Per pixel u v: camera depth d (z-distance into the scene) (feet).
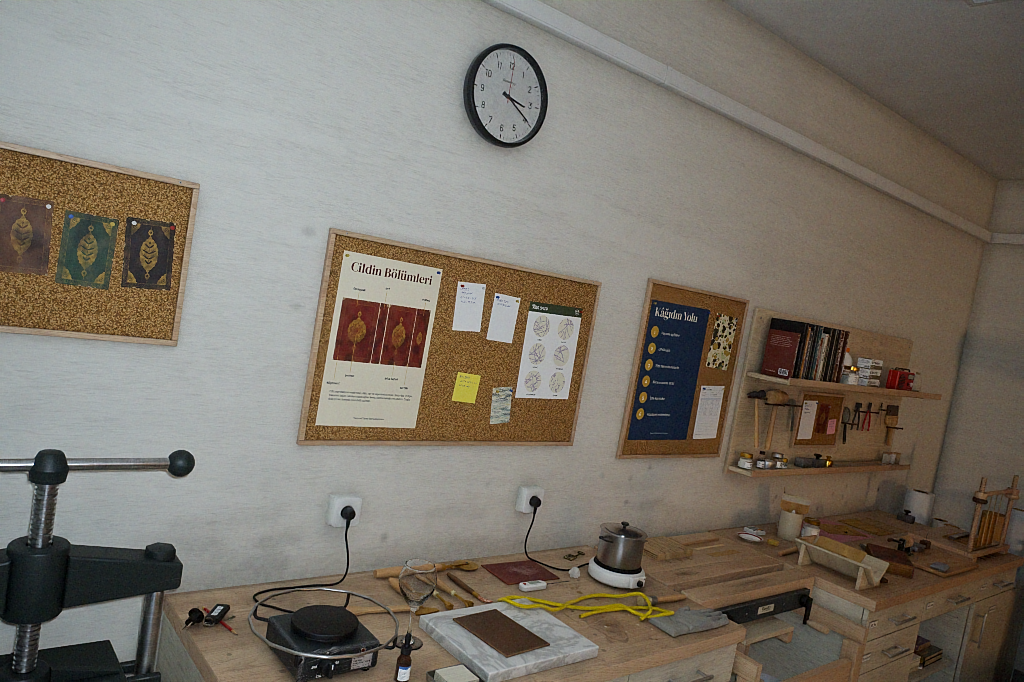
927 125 12.638
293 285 6.370
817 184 11.162
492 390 7.853
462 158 7.221
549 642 6.206
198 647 5.387
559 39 7.724
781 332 10.480
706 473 10.551
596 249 8.525
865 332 12.693
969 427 15.389
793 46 10.247
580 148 8.137
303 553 6.825
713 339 10.092
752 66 9.764
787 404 11.365
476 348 7.636
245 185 5.990
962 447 15.456
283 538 6.678
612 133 8.397
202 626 5.689
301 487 6.710
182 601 6.024
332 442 6.767
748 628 8.636
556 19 7.491
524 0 7.216
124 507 5.800
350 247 6.598
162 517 5.992
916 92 11.174
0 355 5.140
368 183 6.652
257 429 6.371
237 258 6.042
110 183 5.359
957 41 9.174
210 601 6.107
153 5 5.383
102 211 5.355
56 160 5.132
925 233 13.659
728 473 10.788
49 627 5.598
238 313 6.116
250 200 6.033
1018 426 14.716
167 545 5.102
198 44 5.610
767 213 10.483
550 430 8.468
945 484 15.640
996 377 15.092
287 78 6.063
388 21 6.527
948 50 9.483
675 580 8.486
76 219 5.260
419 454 7.452
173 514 6.043
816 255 11.453
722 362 10.302
